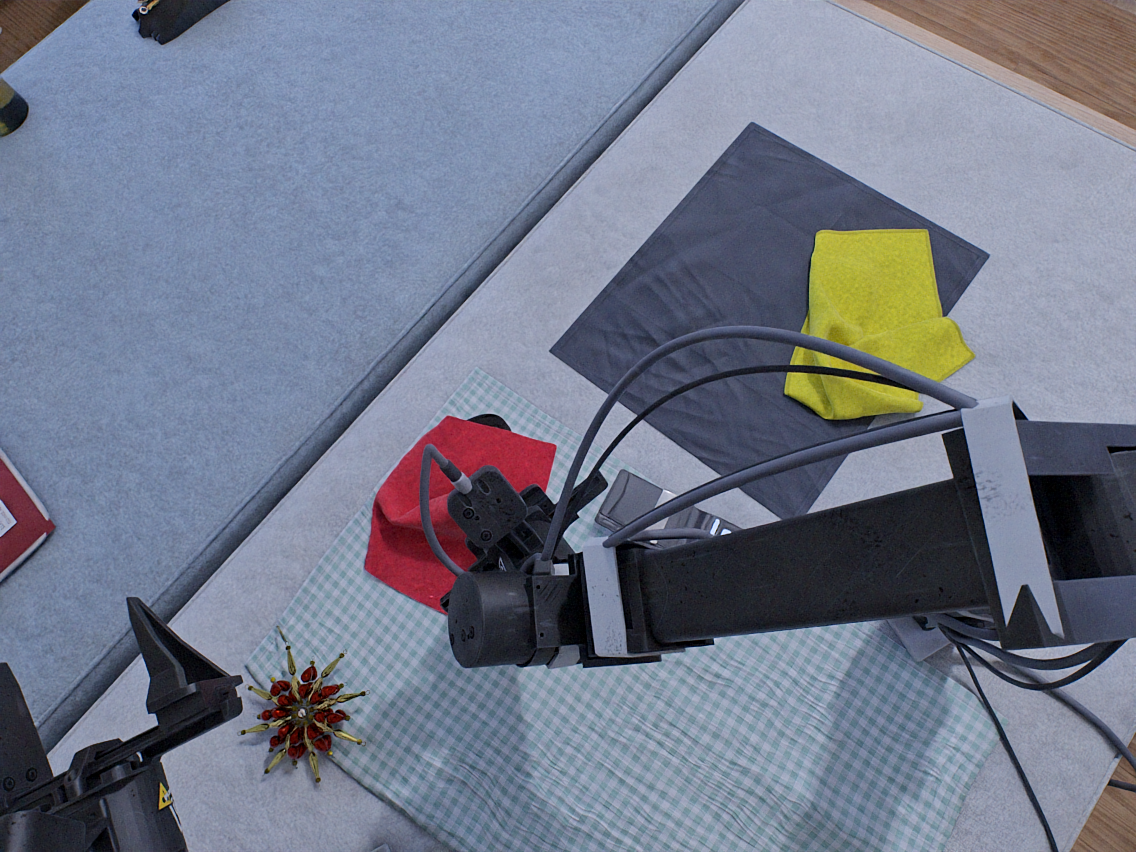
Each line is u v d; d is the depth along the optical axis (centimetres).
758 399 73.4
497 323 79.1
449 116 89.5
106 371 81.3
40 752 43.9
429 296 82.0
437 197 85.5
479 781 63.4
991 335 73.7
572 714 64.6
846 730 62.3
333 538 72.3
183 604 75.8
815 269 76.4
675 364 75.5
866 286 75.3
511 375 76.8
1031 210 78.2
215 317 82.4
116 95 95.6
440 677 66.7
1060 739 60.9
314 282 82.8
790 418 72.4
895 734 61.8
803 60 87.9
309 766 65.2
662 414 73.7
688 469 71.7
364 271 82.8
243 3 99.5
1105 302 73.9
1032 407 70.7
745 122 85.4
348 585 70.3
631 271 79.8
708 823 60.7
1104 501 28.8
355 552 71.3
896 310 75.3
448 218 84.4
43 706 70.0
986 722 61.5
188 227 87.2
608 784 62.4
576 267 80.7
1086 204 77.9
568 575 47.3
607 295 79.0
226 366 80.1
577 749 63.6
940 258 77.1
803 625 33.2
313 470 76.2
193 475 75.9
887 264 77.2
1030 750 60.8
